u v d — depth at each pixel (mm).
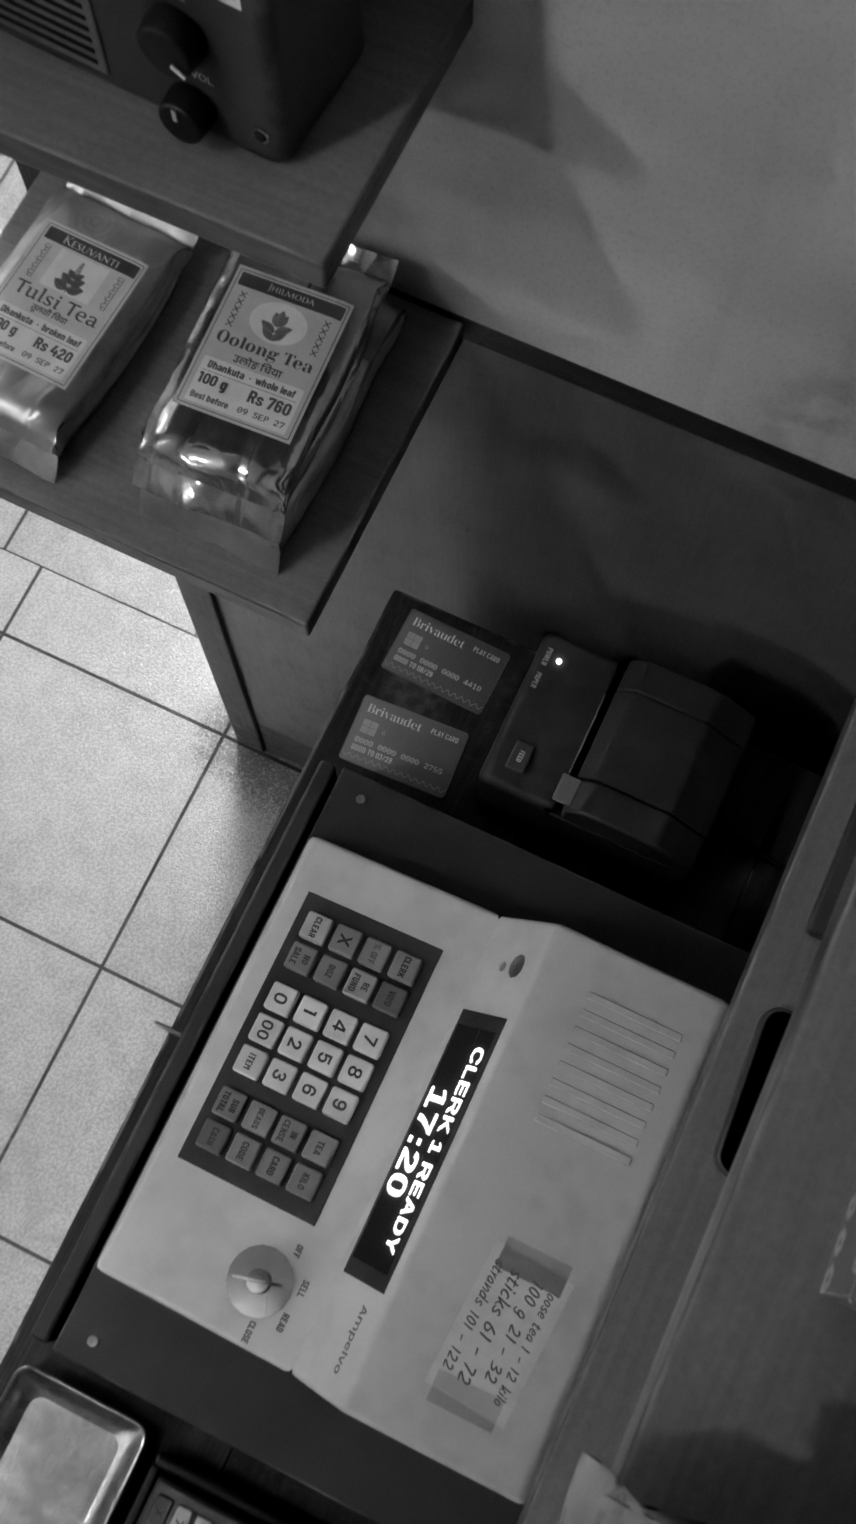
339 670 1626
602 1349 624
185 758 2072
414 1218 897
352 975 986
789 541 979
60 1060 1960
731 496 962
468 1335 871
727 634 1137
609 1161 898
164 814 2050
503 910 1034
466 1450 855
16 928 2009
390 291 927
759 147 687
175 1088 1009
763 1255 395
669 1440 383
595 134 727
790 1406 385
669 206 748
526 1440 856
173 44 590
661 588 1118
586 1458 369
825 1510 378
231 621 1642
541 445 1011
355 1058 968
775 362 821
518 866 1042
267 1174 951
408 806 1055
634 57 673
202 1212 955
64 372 873
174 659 2112
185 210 650
